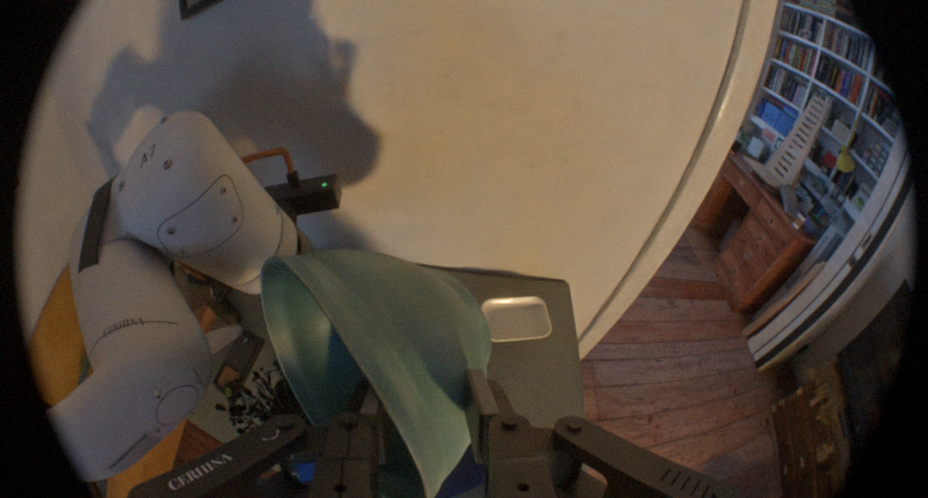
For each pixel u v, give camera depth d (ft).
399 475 0.474
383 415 0.263
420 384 0.322
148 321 0.216
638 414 3.365
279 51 0.976
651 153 1.183
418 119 1.219
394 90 1.127
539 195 1.443
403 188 1.494
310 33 0.931
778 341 3.174
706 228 6.665
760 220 4.123
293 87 1.111
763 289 4.096
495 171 1.374
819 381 1.783
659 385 3.678
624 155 1.219
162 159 0.255
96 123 1.032
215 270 0.429
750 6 0.509
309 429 0.215
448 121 1.216
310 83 1.101
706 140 1.024
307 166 1.433
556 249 1.696
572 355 1.476
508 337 1.524
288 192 0.830
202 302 1.434
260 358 1.285
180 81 0.996
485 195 1.479
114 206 0.233
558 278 1.882
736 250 4.885
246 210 0.436
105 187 0.223
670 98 0.977
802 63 2.778
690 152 1.131
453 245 1.755
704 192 1.237
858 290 1.653
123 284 0.207
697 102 0.951
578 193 1.405
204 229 0.342
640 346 4.226
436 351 0.366
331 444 0.184
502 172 1.374
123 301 0.195
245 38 0.903
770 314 3.490
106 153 1.309
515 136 1.235
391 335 0.334
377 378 0.281
